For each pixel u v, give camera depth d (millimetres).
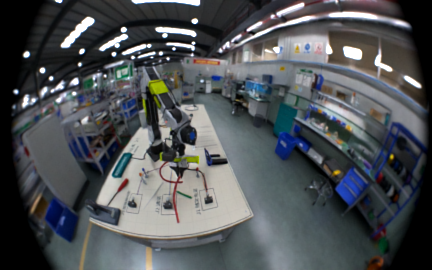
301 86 1952
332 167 727
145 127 779
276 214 884
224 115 3678
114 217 151
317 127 1395
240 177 1425
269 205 1006
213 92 8113
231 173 491
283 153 1742
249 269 408
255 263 451
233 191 400
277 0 1318
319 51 1213
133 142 579
